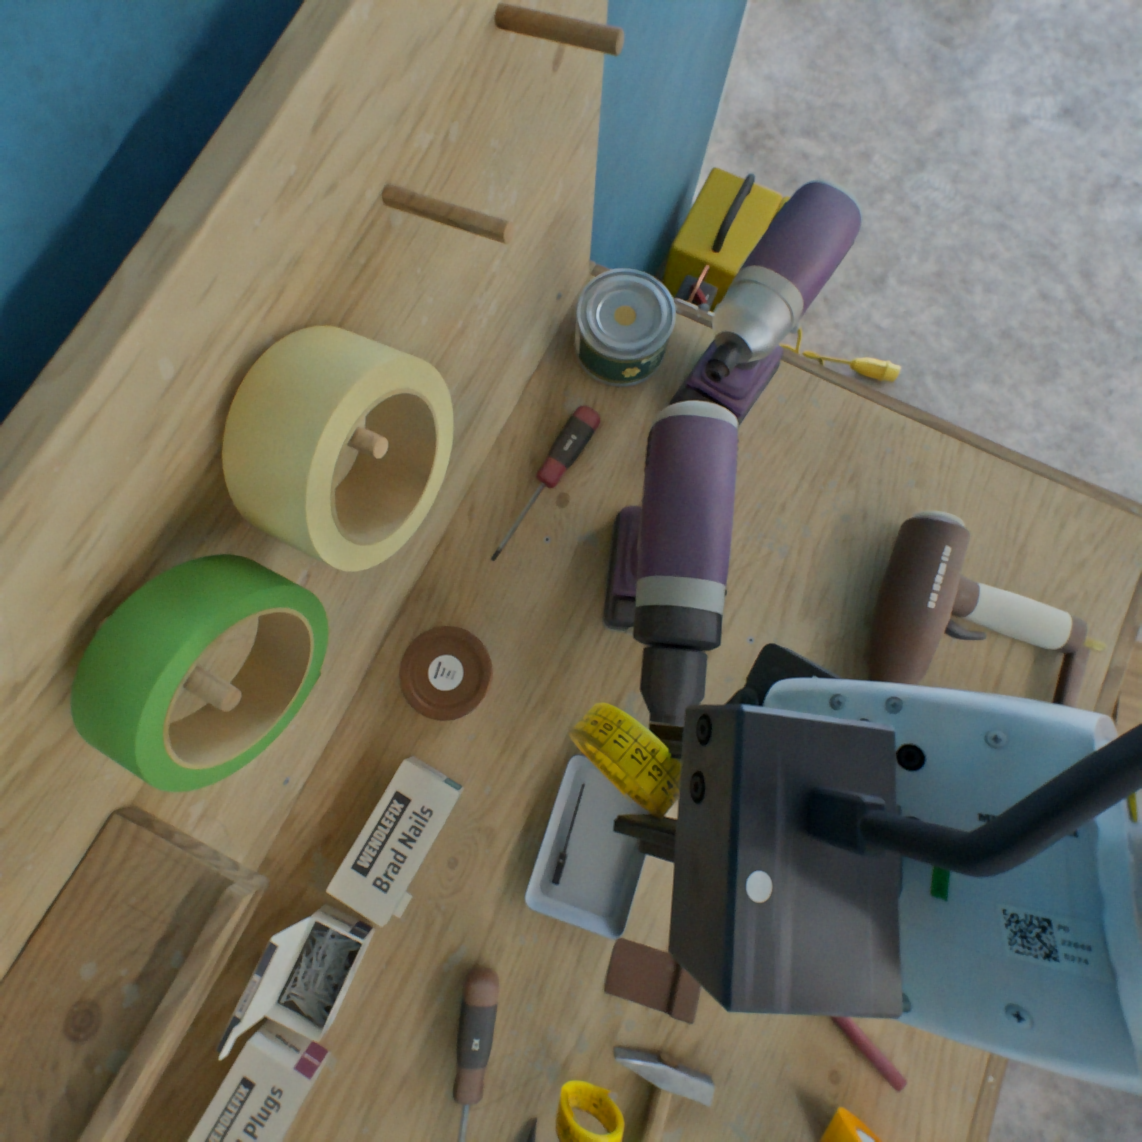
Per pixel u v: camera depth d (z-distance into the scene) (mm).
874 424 673
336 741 604
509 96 361
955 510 654
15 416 198
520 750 604
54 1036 300
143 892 311
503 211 423
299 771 561
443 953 568
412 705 558
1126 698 648
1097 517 653
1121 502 657
